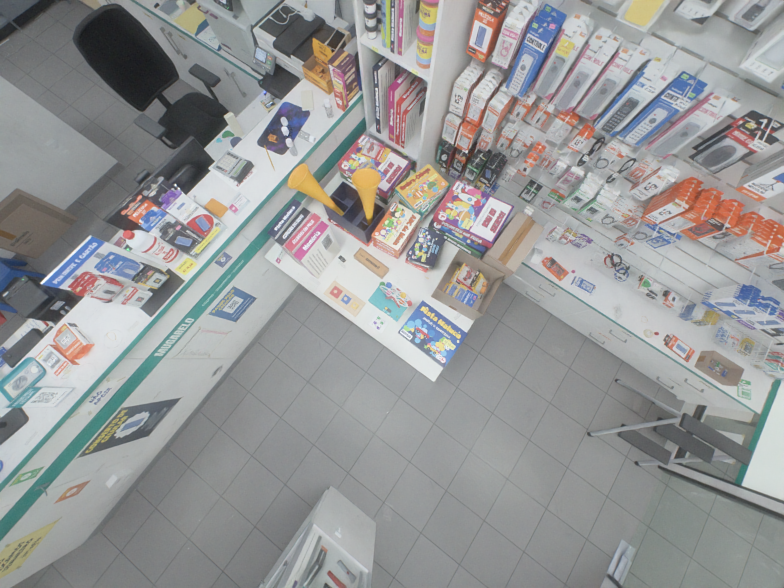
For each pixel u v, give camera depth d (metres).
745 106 0.966
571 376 2.219
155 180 1.046
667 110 1.020
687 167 1.211
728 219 1.157
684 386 1.953
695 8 0.791
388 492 2.026
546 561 1.940
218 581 1.898
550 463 2.078
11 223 2.177
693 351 1.768
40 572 1.901
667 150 1.120
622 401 2.181
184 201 1.127
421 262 1.433
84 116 2.728
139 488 2.018
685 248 1.515
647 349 1.858
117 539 1.947
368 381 2.197
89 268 0.986
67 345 1.170
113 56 1.824
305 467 2.058
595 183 1.413
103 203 2.521
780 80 0.878
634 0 0.802
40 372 1.152
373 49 1.217
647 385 2.209
